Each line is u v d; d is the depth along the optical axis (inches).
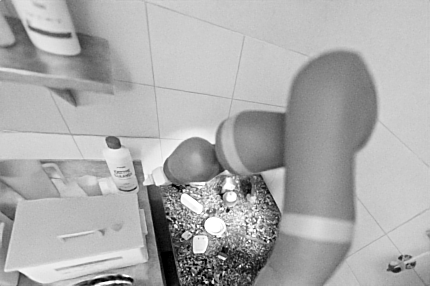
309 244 11.82
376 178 24.15
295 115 10.52
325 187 10.99
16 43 15.86
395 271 21.35
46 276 22.19
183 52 24.22
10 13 17.57
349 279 30.26
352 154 10.57
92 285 24.72
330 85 9.31
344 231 11.77
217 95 29.96
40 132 25.71
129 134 30.01
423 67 18.75
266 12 24.11
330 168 10.54
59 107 24.27
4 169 27.38
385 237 24.36
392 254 23.96
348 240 12.14
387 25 20.73
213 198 39.21
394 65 20.77
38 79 14.98
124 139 30.34
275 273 12.72
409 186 21.21
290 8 24.64
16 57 14.96
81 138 28.03
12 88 21.45
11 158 26.93
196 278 29.51
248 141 15.01
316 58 9.94
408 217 21.79
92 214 24.16
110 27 20.38
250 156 15.74
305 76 9.97
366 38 22.73
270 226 39.93
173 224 33.24
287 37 27.15
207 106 30.80
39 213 22.32
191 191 38.41
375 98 10.90
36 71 14.81
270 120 15.11
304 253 11.92
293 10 24.92
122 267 27.14
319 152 10.35
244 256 34.20
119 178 29.97
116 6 19.39
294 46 28.42
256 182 46.10
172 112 29.63
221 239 34.61
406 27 19.38
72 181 31.73
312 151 10.48
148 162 35.26
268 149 15.39
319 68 9.54
